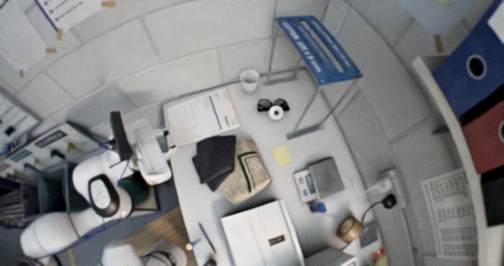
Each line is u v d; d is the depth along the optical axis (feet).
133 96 2.384
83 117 2.241
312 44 1.594
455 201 0.827
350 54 1.911
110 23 1.300
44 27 0.855
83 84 1.747
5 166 1.697
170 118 2.597
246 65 2.662
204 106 2.678
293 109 2.690
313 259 1.728
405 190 1.490
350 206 2.129
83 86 1.773
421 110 1.167
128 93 2.287
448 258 0.767
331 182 2.140
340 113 2.535
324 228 2.028
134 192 3.962
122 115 2.656
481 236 0.249
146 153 1.501
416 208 1.331
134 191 3.969
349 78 1.441
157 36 1.709
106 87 1.998
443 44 0.743
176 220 2.350
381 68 1.520
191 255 2.155
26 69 1.015
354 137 2.323
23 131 1.594
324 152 2.433
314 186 2.175
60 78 1.458
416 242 1.280
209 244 1.937
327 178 2.161
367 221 2.029
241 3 1.682
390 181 1.635
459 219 0.750
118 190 1.253
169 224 2.320
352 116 2.256
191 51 2.093
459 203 0.779
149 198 4.724
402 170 1.532
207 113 2.633
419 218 1.277
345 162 2.374
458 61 0.357
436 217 1.037
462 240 0.659
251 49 2.386
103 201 1.098
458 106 0.412
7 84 0.915
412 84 1.196
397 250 1.593
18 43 0.726
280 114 2.559
